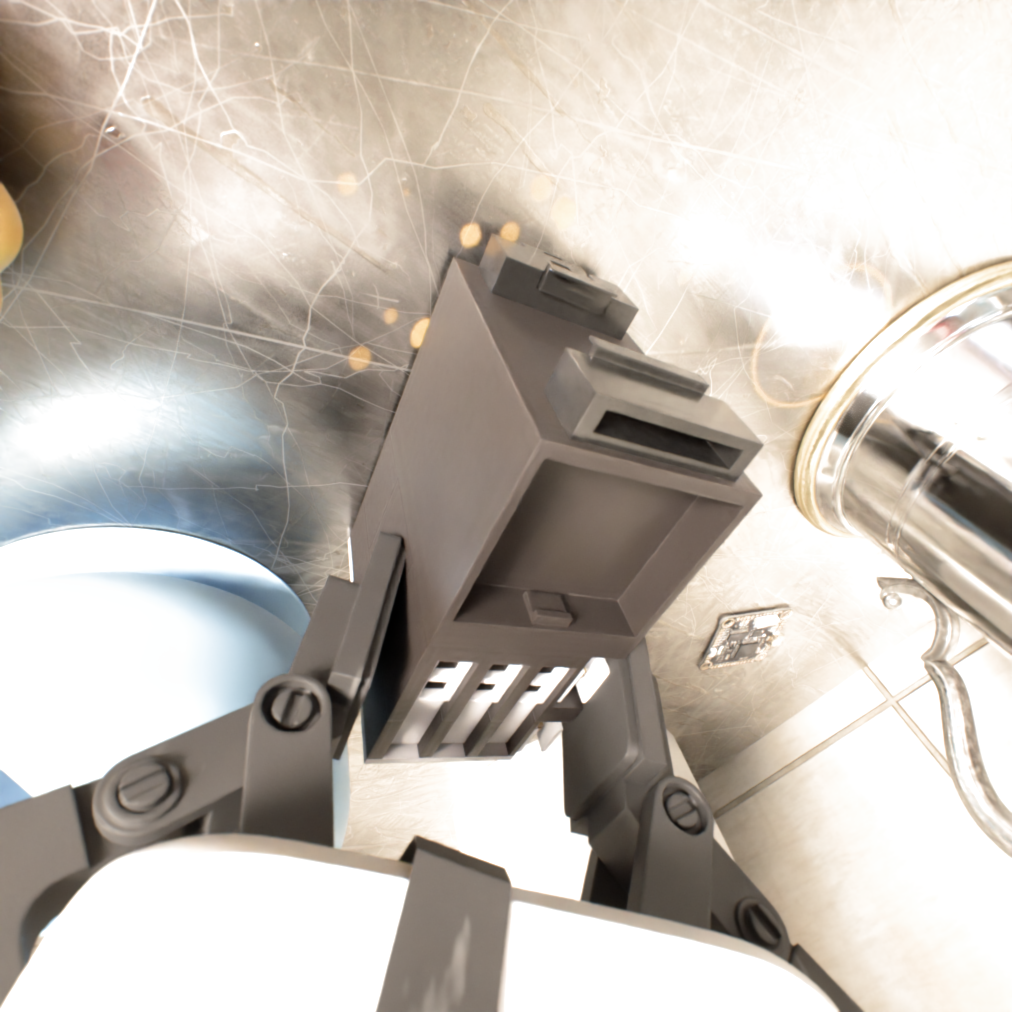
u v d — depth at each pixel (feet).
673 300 0.520
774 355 0.587
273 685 0.321
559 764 0.923
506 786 0.935
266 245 0.412
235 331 0.443
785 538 0.785
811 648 1.002
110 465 0.484
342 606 0.399
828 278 0.547
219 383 0.464
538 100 0.399
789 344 0.584
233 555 0.566
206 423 0.482
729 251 0.505
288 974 0.198
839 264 0.541
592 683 0.449
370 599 0.378
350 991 0.200
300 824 0.276
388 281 0.448
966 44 0.447
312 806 0.283
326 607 0.394
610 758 0.394
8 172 0.353
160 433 0.477
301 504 0.555
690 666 0.935
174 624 0.438
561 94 0.400
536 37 0.377
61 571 0.526
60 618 0.408
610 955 0.239
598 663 0.447
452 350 0.407
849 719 1.106
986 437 0.532
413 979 0.204
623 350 0.324
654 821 0.348
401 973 0.204
